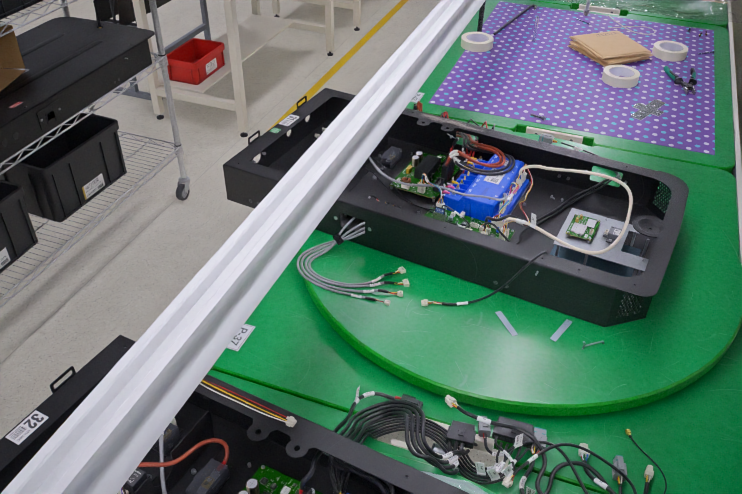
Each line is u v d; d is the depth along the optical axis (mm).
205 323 391
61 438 325
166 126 3650
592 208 1636
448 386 1214
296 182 512
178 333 393
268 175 1550
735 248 1594
